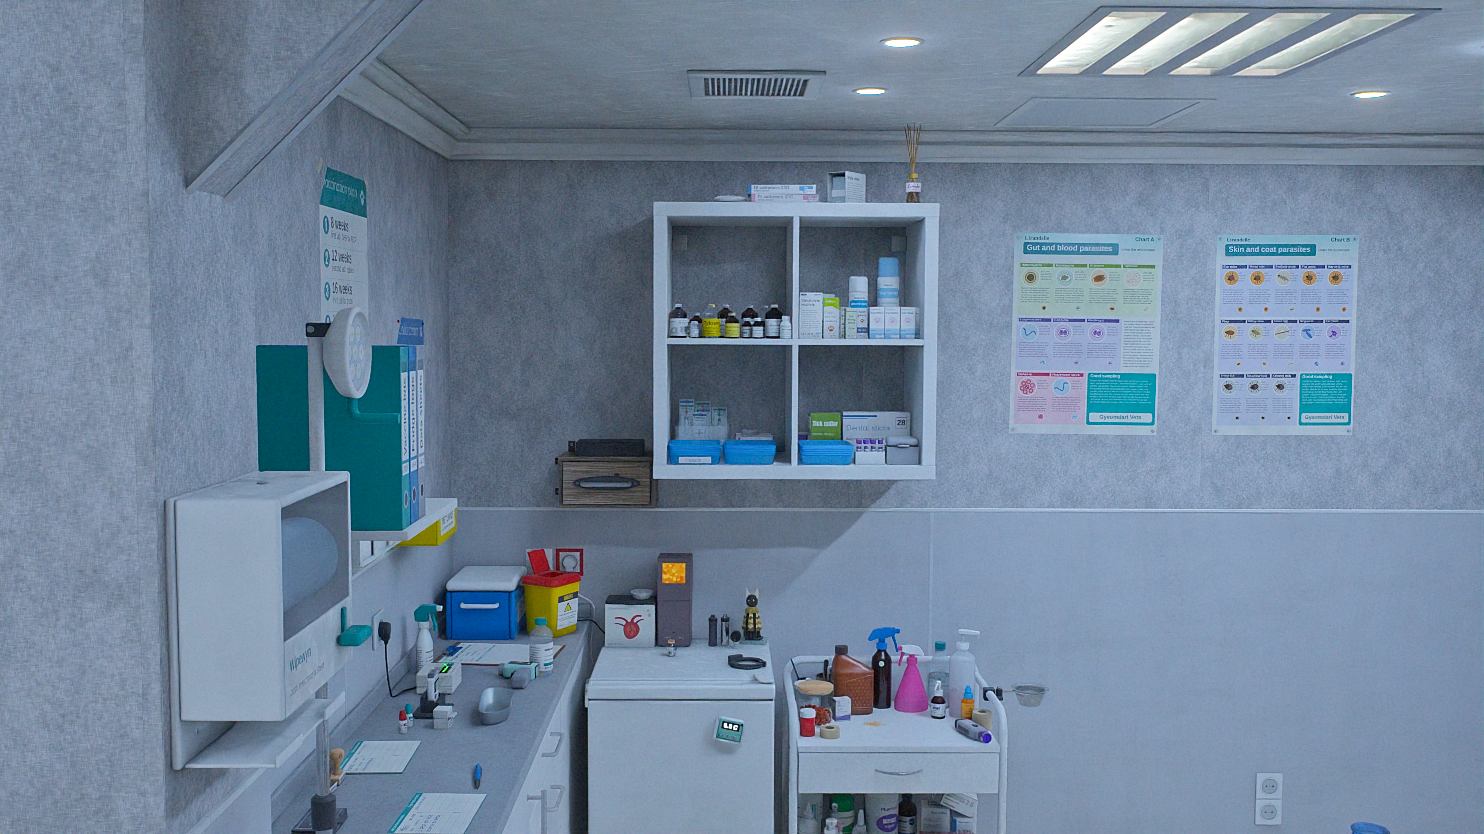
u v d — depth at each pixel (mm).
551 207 3949
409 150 3459
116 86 1342
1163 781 4091
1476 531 4044
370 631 1646
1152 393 4006
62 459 1369
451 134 3815
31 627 1381
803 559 4029
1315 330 3998
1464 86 3115
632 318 3975
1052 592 4044
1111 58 2791
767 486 4016
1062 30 2540
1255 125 3741
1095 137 3882
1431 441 4028
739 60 2845
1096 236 3970
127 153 1347
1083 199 3964
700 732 3509
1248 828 4104
